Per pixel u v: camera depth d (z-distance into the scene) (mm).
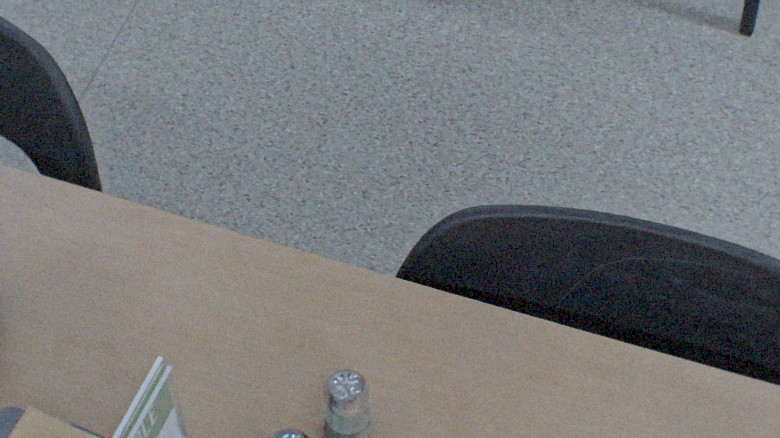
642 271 1418
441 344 1384
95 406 1348
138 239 1445
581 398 1354
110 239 1445
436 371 1369
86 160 1545
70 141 1539
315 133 2437
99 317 1398
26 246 1440
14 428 1168
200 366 1371
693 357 1475
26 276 1422
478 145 2425
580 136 2435
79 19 2570
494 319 1398
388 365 1372
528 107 2467
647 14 2578
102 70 2508
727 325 1429
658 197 2371
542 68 2512
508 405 1350
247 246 1441
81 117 1524
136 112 2460
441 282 1455
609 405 1350
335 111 2462
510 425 1339
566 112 2462
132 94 2481
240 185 2382
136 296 1411
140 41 2543
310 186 2381
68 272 1425
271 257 1434
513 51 2531
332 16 2573
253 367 1370
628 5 2589
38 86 1528
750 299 1395
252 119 2453
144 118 2454
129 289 1415
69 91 1511
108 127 2444
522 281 1455
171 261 1432
